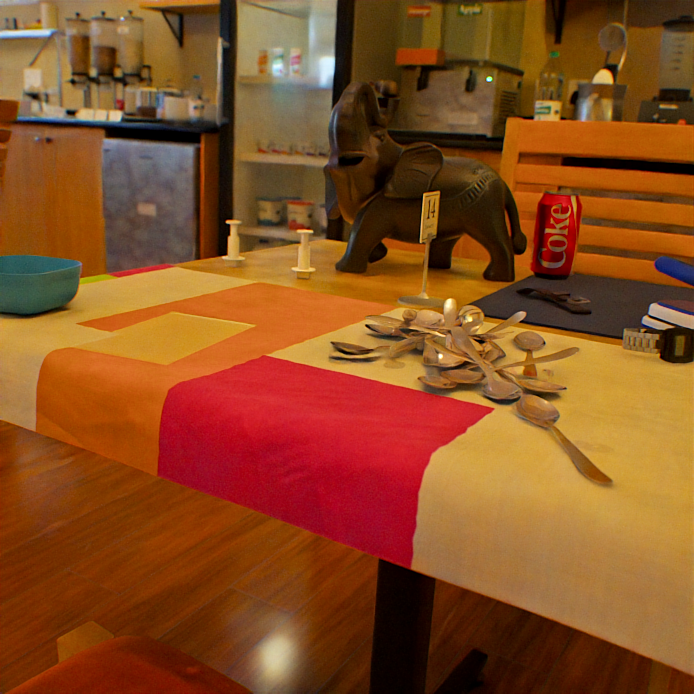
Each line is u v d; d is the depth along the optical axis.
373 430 0.511
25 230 4.179
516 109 3.219
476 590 0.459
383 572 0.971
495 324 0.831
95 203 3.858
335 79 2.993
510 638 1.472
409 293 0.975
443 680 1.348
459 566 0.462
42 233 4.112
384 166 1.052
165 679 0.624
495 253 1.075
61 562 1.643
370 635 1.458
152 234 3.665
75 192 3.916
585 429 0.540
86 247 3.958
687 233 2.517
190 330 0.741
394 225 1.077
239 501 0.547
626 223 2.608
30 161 4.044
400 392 0.596
